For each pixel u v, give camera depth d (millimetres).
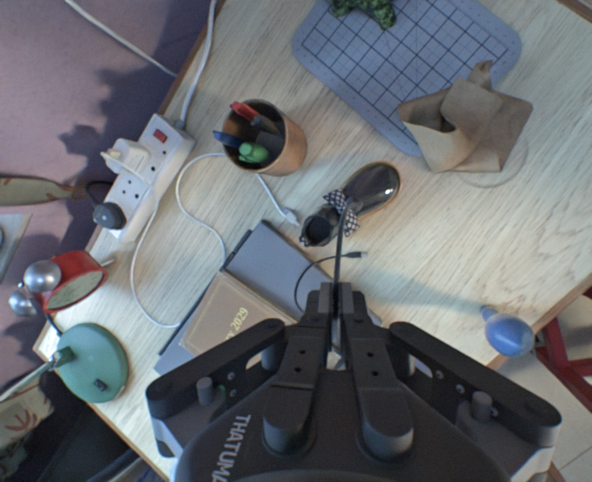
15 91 376
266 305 428
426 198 393
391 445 72
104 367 545
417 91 376
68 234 611
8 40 339
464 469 71
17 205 437
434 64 367
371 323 130
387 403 80
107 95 481
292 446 76
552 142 351
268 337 124
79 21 383
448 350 111
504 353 313
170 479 545
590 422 987
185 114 462
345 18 385
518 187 365
